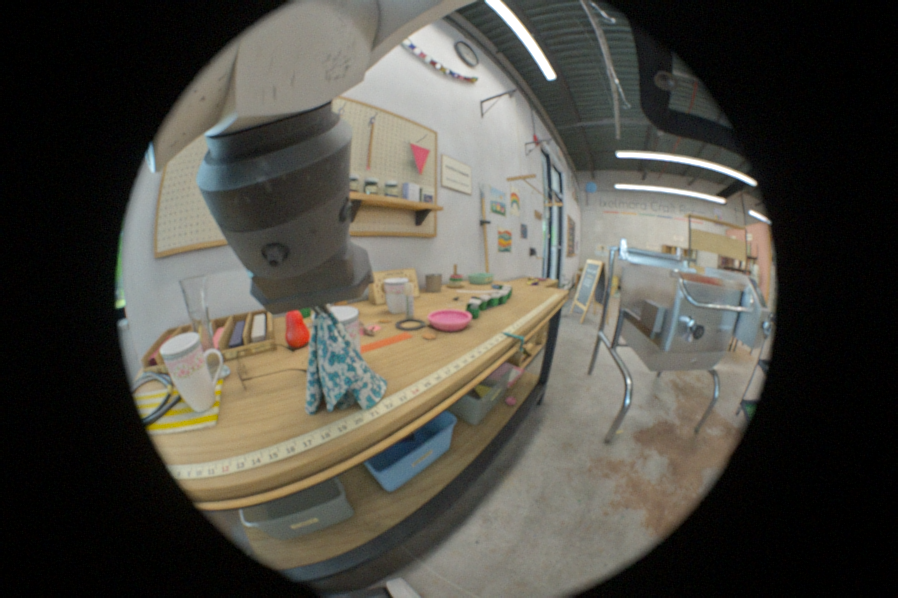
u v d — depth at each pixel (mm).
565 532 355
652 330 661
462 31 930
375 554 252
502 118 1538
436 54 848
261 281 114
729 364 738
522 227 2039
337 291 165
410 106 849
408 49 701
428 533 446
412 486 546
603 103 2069
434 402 301
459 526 480
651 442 621
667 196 3562
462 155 1213
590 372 1448
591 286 2594
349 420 227
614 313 3010
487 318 649
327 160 67
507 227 1785
